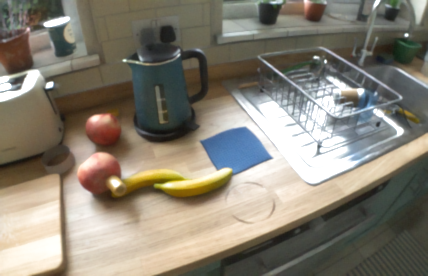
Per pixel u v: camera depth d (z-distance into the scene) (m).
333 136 0.667
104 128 0.608
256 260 0.638
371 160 0.626
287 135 0.707
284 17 1.035
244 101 0.822
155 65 0.560
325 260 1.122
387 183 0.733
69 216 0.493
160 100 0.610
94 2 0.619
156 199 0.536
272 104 0.824
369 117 0.783
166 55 0.568
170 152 0.645
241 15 1.003
